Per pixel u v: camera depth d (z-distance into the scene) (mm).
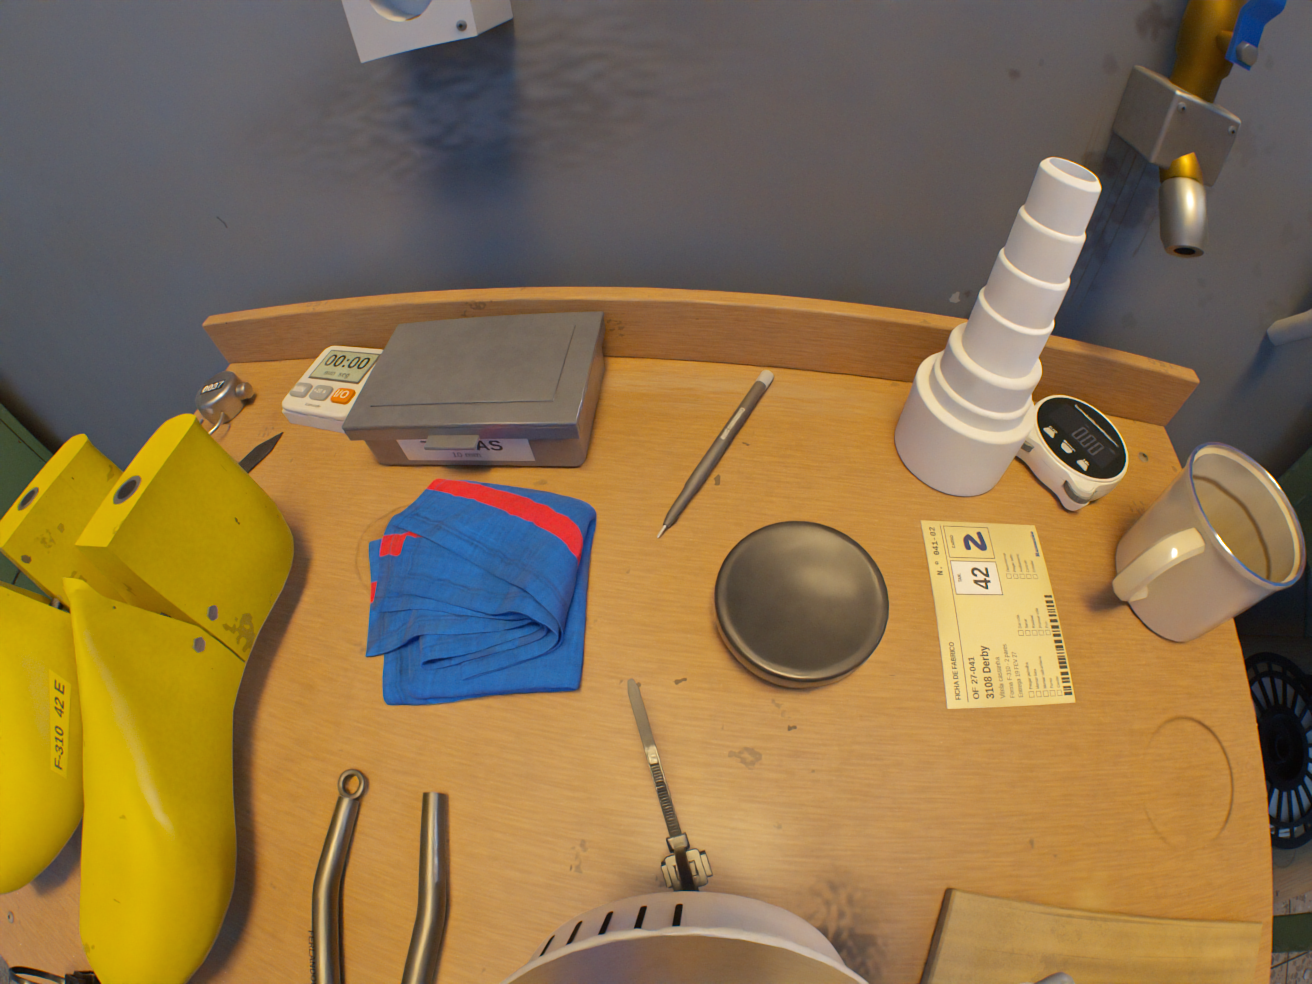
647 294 332
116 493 188
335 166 311
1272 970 570
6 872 145
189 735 195
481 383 305
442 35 201
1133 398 307
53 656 201
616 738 241
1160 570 197
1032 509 290
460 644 253
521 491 294
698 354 361
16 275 383
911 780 220
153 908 146
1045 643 246
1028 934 168
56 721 195
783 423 333
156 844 158
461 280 394
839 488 306
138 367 524
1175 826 185
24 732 176
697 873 191
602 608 276
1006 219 281
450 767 236
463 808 225
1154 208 238
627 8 220
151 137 273
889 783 220
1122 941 156
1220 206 216
